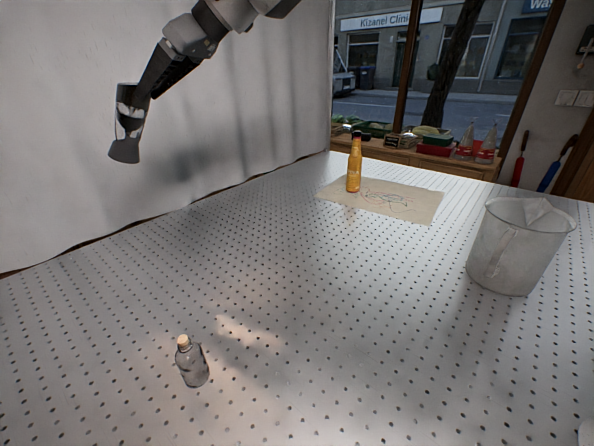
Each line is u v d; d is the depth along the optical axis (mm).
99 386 428
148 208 884
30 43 579
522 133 1860
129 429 376
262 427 375
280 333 505
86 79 671
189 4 790
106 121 729
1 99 579
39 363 463
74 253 735
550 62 1640
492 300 564
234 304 573
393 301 567
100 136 734
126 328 521
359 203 959
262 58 1035
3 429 382
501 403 395
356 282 617
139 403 405
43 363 463
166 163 871
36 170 658
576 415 383
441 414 385
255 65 1026
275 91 1149
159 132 825
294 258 697
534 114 1781
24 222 654
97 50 661
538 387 413
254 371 444
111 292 605
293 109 1266
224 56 915
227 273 653
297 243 755
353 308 553
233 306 563
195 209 945
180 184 931
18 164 627
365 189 1062
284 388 419
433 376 431
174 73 518
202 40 441
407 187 1071
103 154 753
